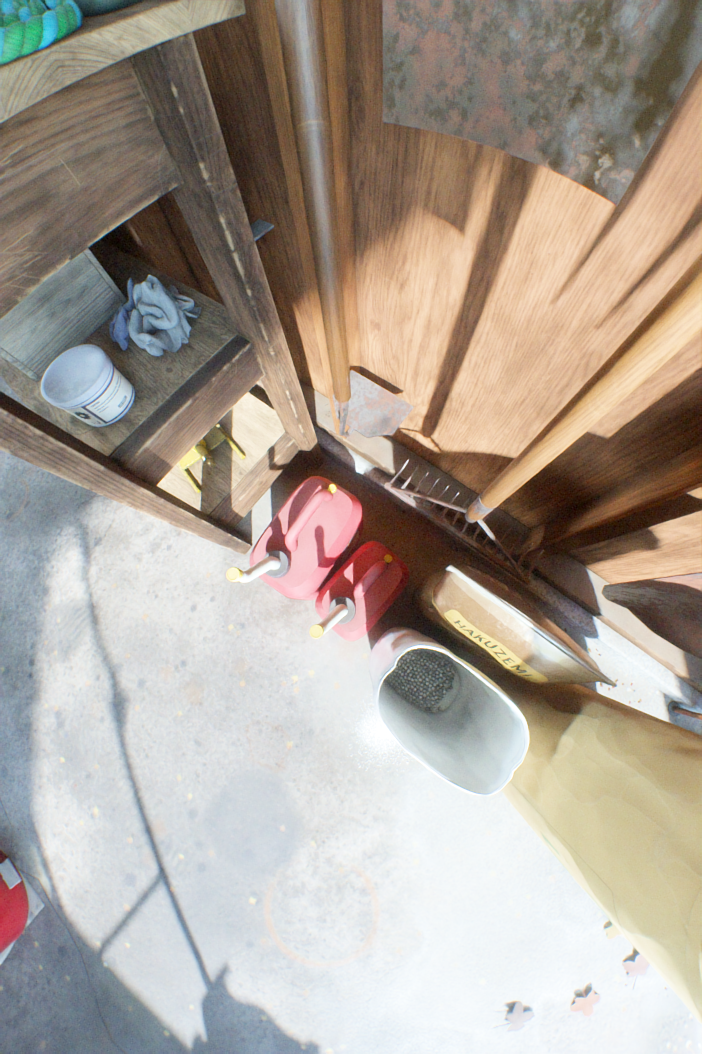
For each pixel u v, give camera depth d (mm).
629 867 248
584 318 326
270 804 687
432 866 640
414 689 744
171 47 176
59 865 636
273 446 808
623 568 644
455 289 398
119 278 573
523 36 112
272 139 361
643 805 277
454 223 330
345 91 268
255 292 399
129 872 638
